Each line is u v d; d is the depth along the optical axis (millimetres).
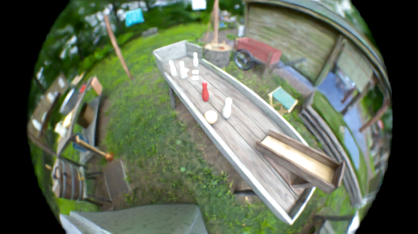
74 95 666
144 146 1164
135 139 1212
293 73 2281
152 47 3607
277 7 1419
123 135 1239
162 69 863
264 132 599
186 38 3964
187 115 1428
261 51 1530
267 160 492
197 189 914
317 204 571
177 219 396
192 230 360
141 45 4178
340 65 918
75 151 899
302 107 1411
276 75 2086
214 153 1136
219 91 797
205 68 1002
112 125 1326
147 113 1458
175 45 1013
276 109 1473
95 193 639
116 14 4221
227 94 778
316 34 1102
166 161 1074
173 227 290
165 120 1385
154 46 3657
